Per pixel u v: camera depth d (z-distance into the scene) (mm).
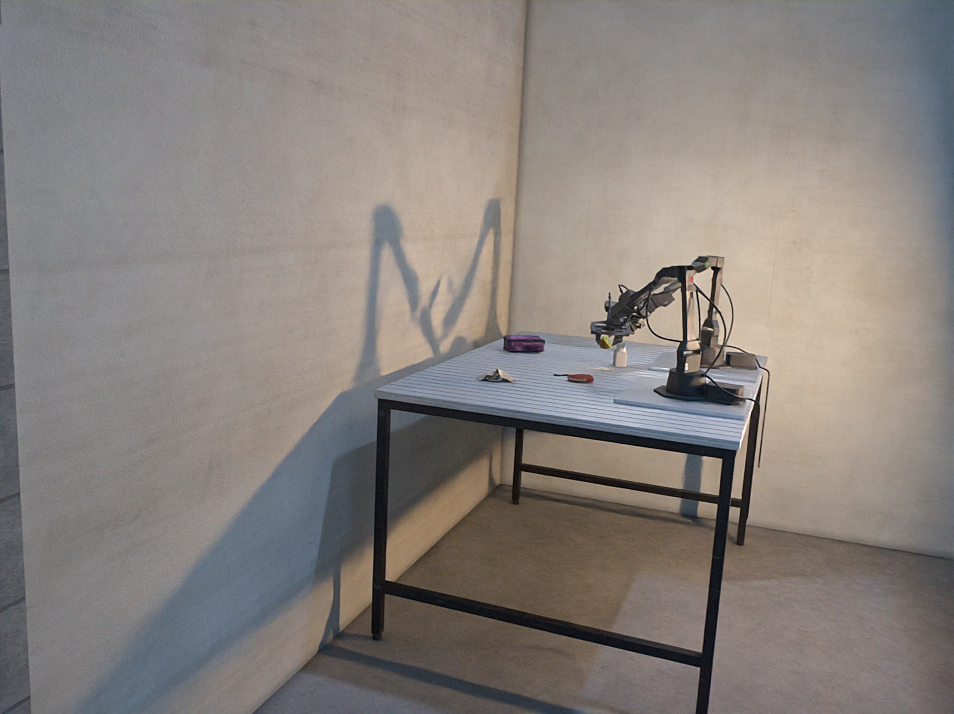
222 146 2150
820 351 4071
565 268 4438
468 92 3676
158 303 1992
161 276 1992
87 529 1858
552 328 4512
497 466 4672
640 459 4456
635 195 4258
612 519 4297
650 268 4287
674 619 3290
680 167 4163
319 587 2889
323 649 2951
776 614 3373
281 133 2388
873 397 4022
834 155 3921
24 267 1631
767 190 4043
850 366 4036
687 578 3659
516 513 4313
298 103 2452
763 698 2788
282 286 2477
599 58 4216
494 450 4588
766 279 4106
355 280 2894
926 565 3923
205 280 2145
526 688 2777
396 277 3196
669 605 3403
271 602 2609
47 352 1704
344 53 2663
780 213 4039
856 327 4001
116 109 1806
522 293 4539
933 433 3957
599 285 4390
